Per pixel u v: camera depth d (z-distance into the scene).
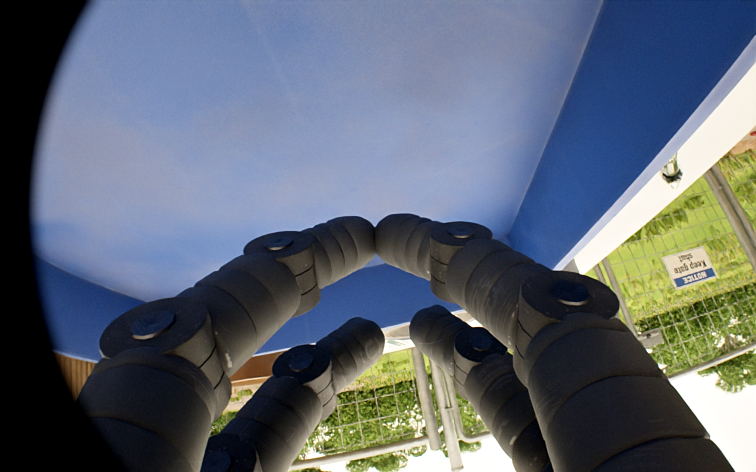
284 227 0.191
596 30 0.114
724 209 2.144
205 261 0.205
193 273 0.217
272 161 0.141
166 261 0.194
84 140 0.104
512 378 0.093
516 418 0.083
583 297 0.062
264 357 0.428
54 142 0.099
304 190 0.164
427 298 0.270
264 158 0.138
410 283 0.273
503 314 0.068
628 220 0.335
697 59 0.081
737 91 0.174
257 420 0.079
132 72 0.090
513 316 0.067
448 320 0.117
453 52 0.113
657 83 0.096
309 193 0.167
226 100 0.108
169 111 0.106
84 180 0.120
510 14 0.105
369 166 0.159
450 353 0.108
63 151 0.104
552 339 0.056
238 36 0.091
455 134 0.152
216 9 0.082
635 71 0.103
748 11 0.064
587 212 0.156
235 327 0.062
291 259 0.079
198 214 0.160
